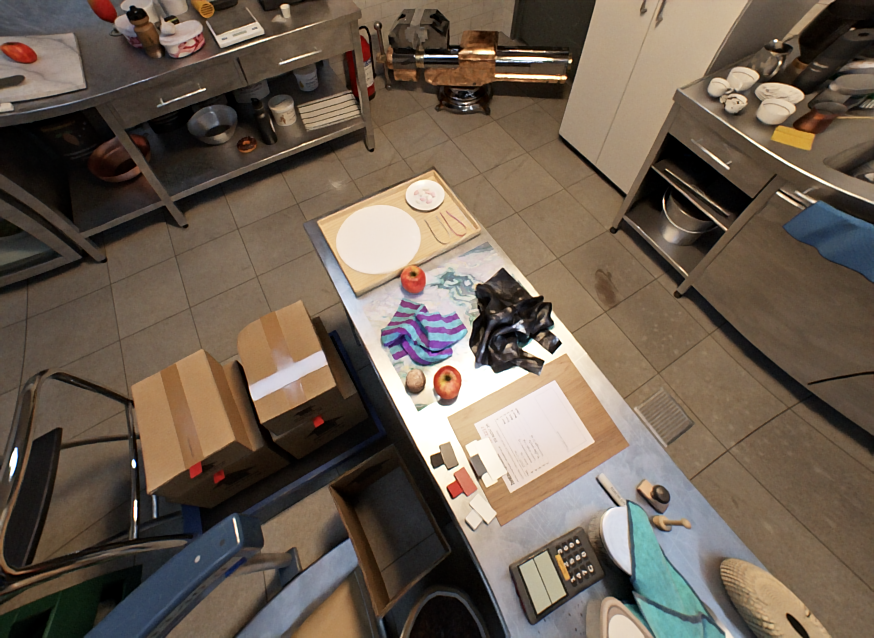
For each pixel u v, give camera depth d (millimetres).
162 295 2167
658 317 2051
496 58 2686
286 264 2261
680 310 2069
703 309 2068
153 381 1288
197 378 1292
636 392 1852
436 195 1361
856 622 1543
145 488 1680
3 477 981
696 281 1931
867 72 1626
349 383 1429
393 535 1571
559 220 2395
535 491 898
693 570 839
